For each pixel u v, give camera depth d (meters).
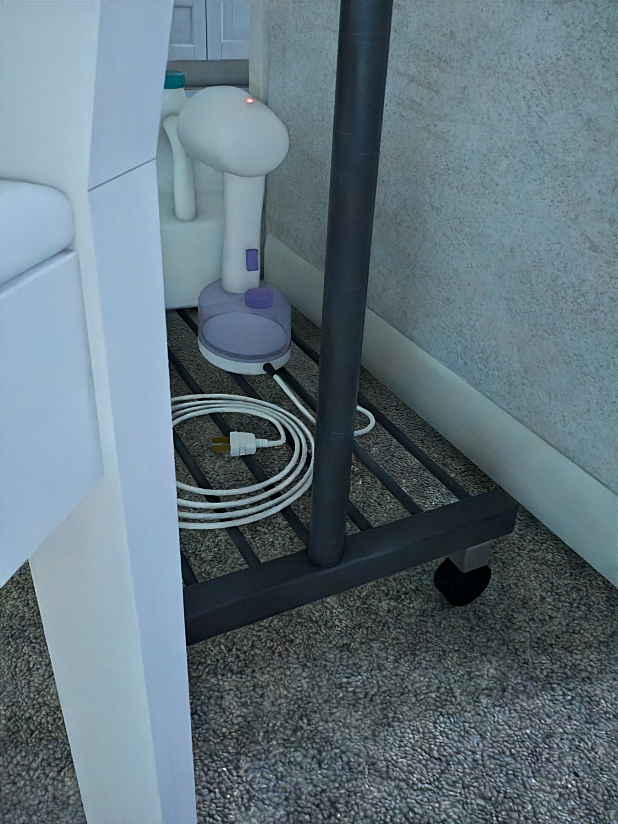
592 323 0.697
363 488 0.836
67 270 0.216
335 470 0.531
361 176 0.426
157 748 0.348
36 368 0.211
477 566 0.669
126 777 0.363
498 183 0.769
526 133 0.721
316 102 1.057
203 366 1.052
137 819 0.381
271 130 0.728
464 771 0.557
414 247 0.922
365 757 0.563
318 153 1.082
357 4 0.382
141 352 0.258
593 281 0.686
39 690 0.599
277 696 0.604
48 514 0.232
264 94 1.183
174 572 0.326
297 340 0.907
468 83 0.777
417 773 0.554
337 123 0.417
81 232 0.216
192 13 2.689
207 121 0.733
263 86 1.176
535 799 0.541
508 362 0.812
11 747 0.557
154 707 0.334
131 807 0.376
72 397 0.232
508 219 0.767
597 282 0.682
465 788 0.546
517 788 0.547
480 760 0.565
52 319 0.214
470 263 0.834
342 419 0.509
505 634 0.669
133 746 0.346
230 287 0.827
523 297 0.771
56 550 0.290
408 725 0.587
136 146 0.227
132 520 0.276
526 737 0.583
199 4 2.683
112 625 0.304
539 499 0.796
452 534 0.627
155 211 0.249
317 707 0.597
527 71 0.704
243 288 0.826
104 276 0.226
